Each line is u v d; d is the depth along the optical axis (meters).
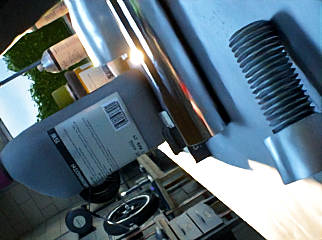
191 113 0.349
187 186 5.783
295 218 0.345
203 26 0.300
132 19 0.340
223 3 0.250
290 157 0.194
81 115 0.611
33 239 6.908
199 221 3.268
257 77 0.205
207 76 0.354
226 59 0.294
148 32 0.340
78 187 0.646
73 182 0.638
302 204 0.313
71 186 0.640
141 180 5.810
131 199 5.157
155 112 0.637
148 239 5.002
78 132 0.613
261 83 0.202
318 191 0.273
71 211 5.907
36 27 1.264
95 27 0.467
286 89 0.200
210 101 0.353
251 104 0.297
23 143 0.607
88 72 0.845
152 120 0.640
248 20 0.233
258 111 0.292
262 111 0.286
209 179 0.605
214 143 0.460
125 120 0.627
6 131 7.089
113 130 0.627
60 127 0.608
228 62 0.294
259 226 0.479
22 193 7.312
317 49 0.188
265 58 0.202
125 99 0.619
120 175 6.570
